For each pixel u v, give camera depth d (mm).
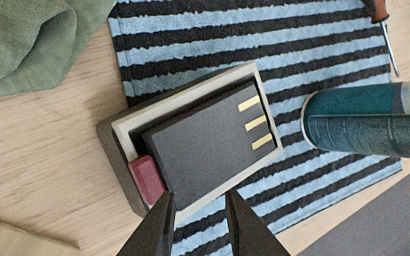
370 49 395
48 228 226
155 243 101
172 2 265
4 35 194
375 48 399
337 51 366
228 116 219
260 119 232
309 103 334
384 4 369
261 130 233
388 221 1964
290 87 333
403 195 2034
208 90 225
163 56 262
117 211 250
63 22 203
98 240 243
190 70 275
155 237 104
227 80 232
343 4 368
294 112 336
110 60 245
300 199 344
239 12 298
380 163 411
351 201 391
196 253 282
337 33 365
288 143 333
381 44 405
